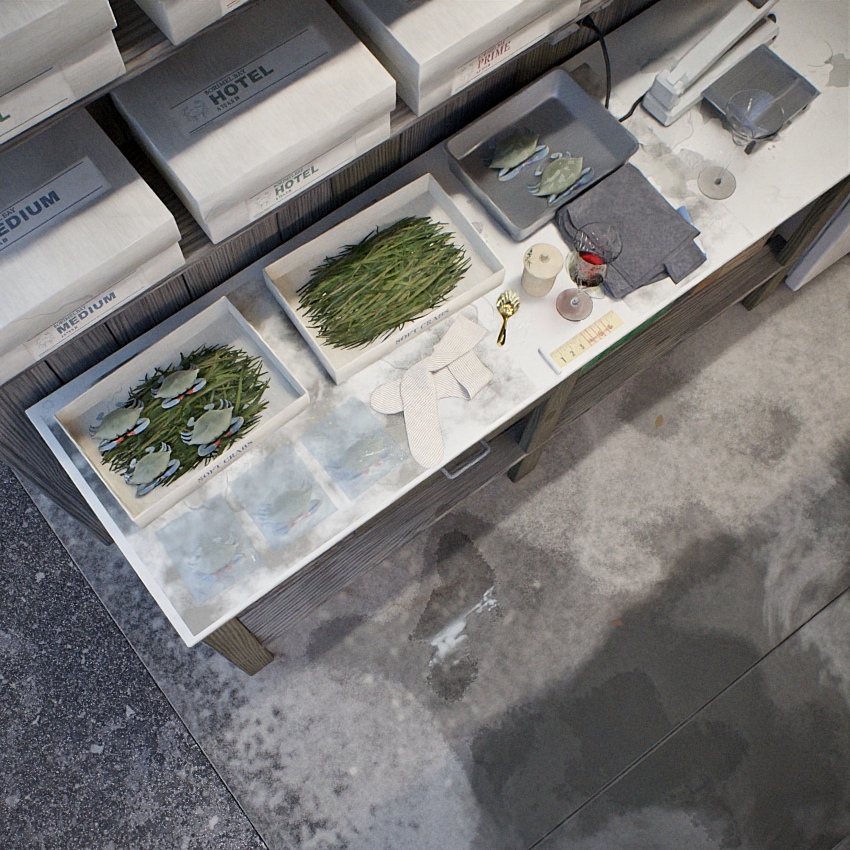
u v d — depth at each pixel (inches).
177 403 63.44
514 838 89.00
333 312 65.72
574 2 50.31
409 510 87.81
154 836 88.92
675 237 66.40
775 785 90.36
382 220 67.91
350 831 89.11
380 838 88.95
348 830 89.13
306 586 85.81
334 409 64.06
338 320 65.34
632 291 66.61
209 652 93.66
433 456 62.99
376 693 92.63
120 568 95.95
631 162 69.50
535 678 93.09
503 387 64.57
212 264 65.37
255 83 45.40
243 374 64.17
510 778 90.44
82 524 87.67
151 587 60.67
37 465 72.60
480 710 92.22
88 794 89.93
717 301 93.85
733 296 94.01
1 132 33.50
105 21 32.13
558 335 65.65
